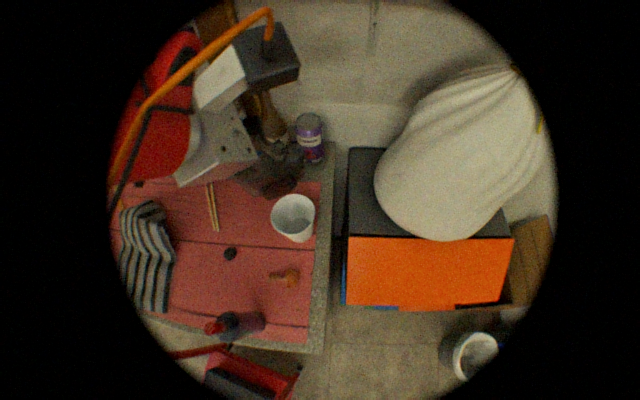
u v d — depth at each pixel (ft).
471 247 1.361
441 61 1.143
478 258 1.373
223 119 0.709
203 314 1.119
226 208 1.482
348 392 3.022
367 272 1.422
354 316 3.661
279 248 1.327
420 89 1.331
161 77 0.384
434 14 0.909
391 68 1.222
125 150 0.295
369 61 1.194
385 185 1.217
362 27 1.022
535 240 2.633
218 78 0.455
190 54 0.427
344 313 3.691
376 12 0.946
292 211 1.329
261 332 1.080
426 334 3.452
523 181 0.865
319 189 1.552
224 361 2.702
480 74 0.775
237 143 0.743
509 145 0.729
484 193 0.924
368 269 1.418
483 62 1.095
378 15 0.931
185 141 0.495
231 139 0.714
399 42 1.076
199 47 0.444
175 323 1.085
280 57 0.447
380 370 3.190
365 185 1.608
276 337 1.068
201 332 1.070
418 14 0.926
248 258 1.295
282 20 1.001
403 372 3.152
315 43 1.115
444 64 1.156
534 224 2.704
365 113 1.547
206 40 1.050
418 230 1.229
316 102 1.484
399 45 1.091
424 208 1.086
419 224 1.180
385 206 1.308
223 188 1.571
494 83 0.725
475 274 1.396
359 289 1.449
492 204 1.026
